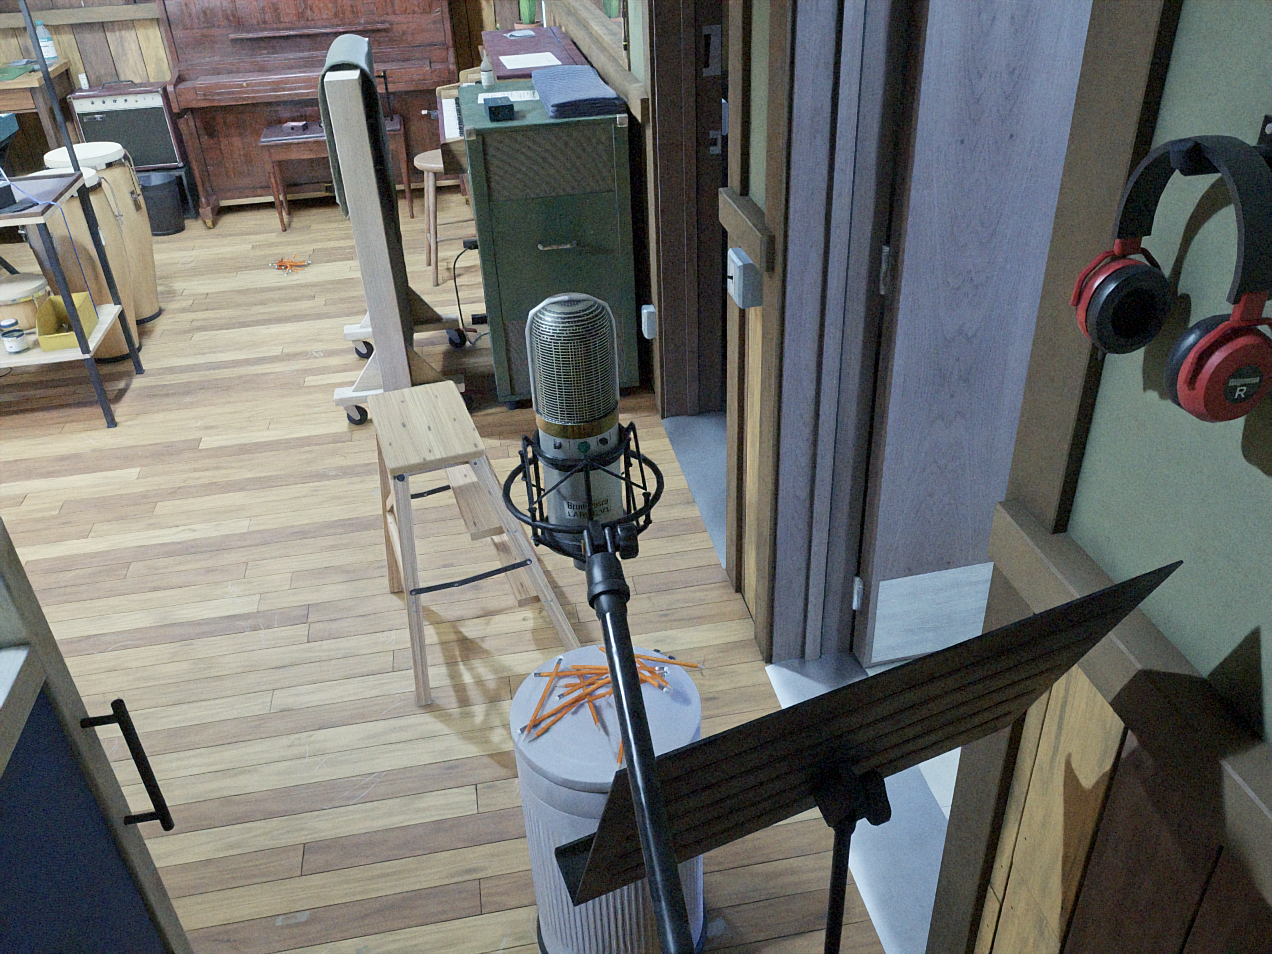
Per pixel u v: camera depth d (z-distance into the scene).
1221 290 0.863
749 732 0.713
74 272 4.038
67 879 0.942
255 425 3.783
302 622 2.804
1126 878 1.120
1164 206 0.920
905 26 1.930
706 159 3.231
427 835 2.184
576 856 0.966
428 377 3.703
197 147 5.781
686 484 3.319
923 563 2.404
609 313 0.629
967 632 2.552
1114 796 1.123
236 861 2.147
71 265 4.021
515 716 1.686
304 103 5.776
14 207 3.445
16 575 0.908
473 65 6.217
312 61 5.605
